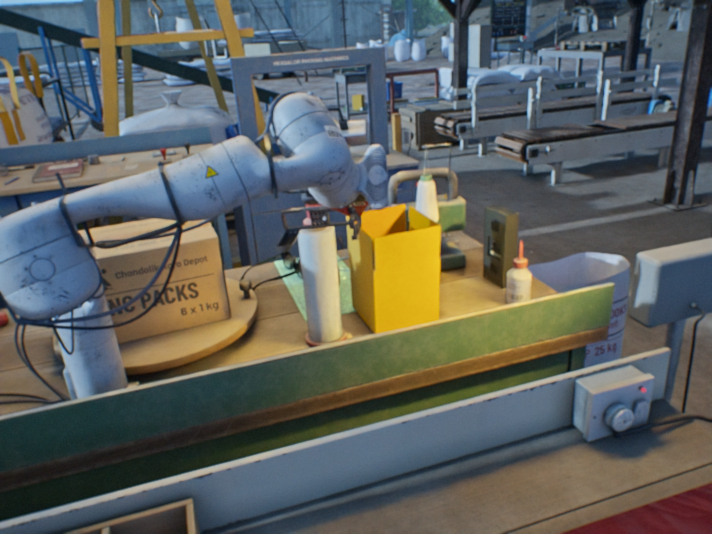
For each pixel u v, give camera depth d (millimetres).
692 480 844
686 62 4298
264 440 1138
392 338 1101
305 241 1164
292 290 1531
